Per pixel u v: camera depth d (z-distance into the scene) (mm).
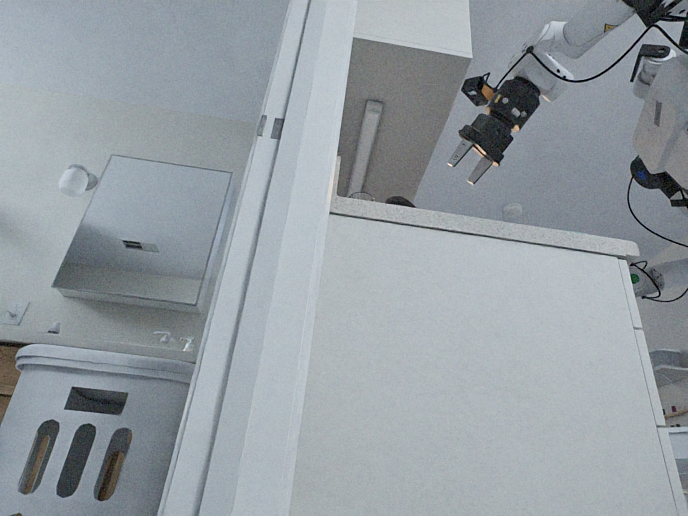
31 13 2315
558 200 3211
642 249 3632
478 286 844
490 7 2098
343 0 1013
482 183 3126
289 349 623
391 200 973
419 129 1380
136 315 2160
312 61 887
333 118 838
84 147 2573
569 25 867
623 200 3154
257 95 2639
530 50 909
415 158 1487
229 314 635
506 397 751
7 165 2452
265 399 588
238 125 2800
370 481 664
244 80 2556
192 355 1552
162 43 2396
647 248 3615
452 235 891
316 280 691
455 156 993
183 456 544
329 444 681
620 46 2209
